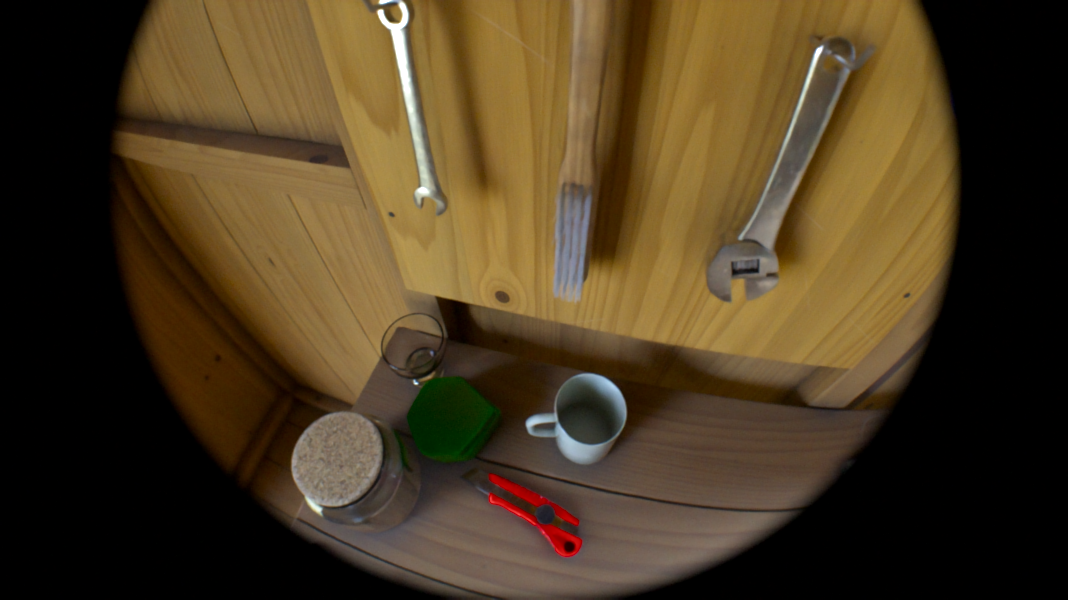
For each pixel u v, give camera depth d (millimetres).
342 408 1203
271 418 1153
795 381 508
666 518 378
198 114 466
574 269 306
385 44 271
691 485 405
